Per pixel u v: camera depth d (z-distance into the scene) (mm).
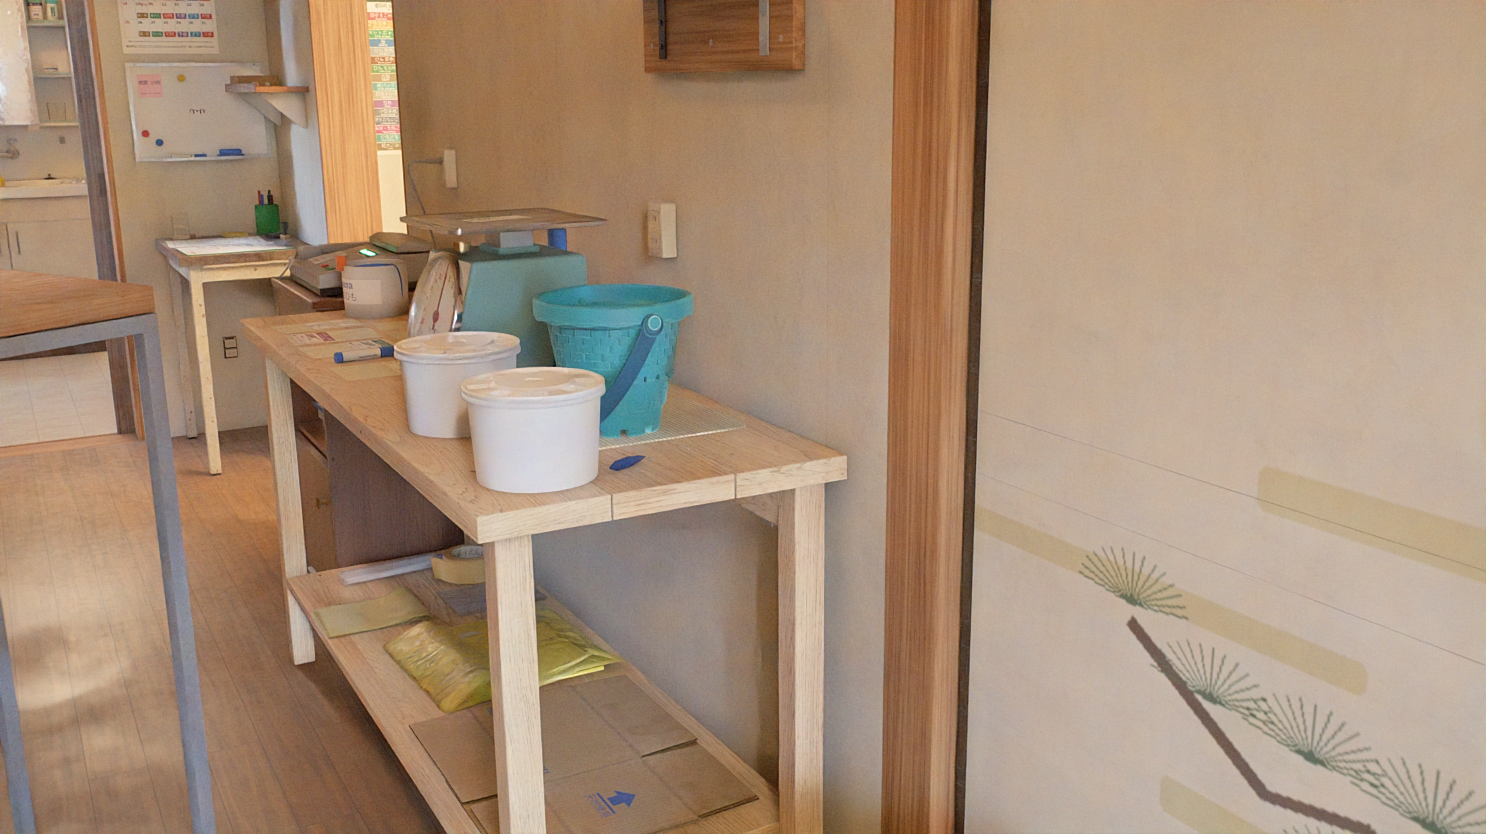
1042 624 1534
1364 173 1108
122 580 3483
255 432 4957
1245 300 1229
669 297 1929
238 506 4087
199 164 4765
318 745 2602
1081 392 1432
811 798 1890
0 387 5745
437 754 2114
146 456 4650
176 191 4746
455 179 3083
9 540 3800
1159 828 1410
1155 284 1322
